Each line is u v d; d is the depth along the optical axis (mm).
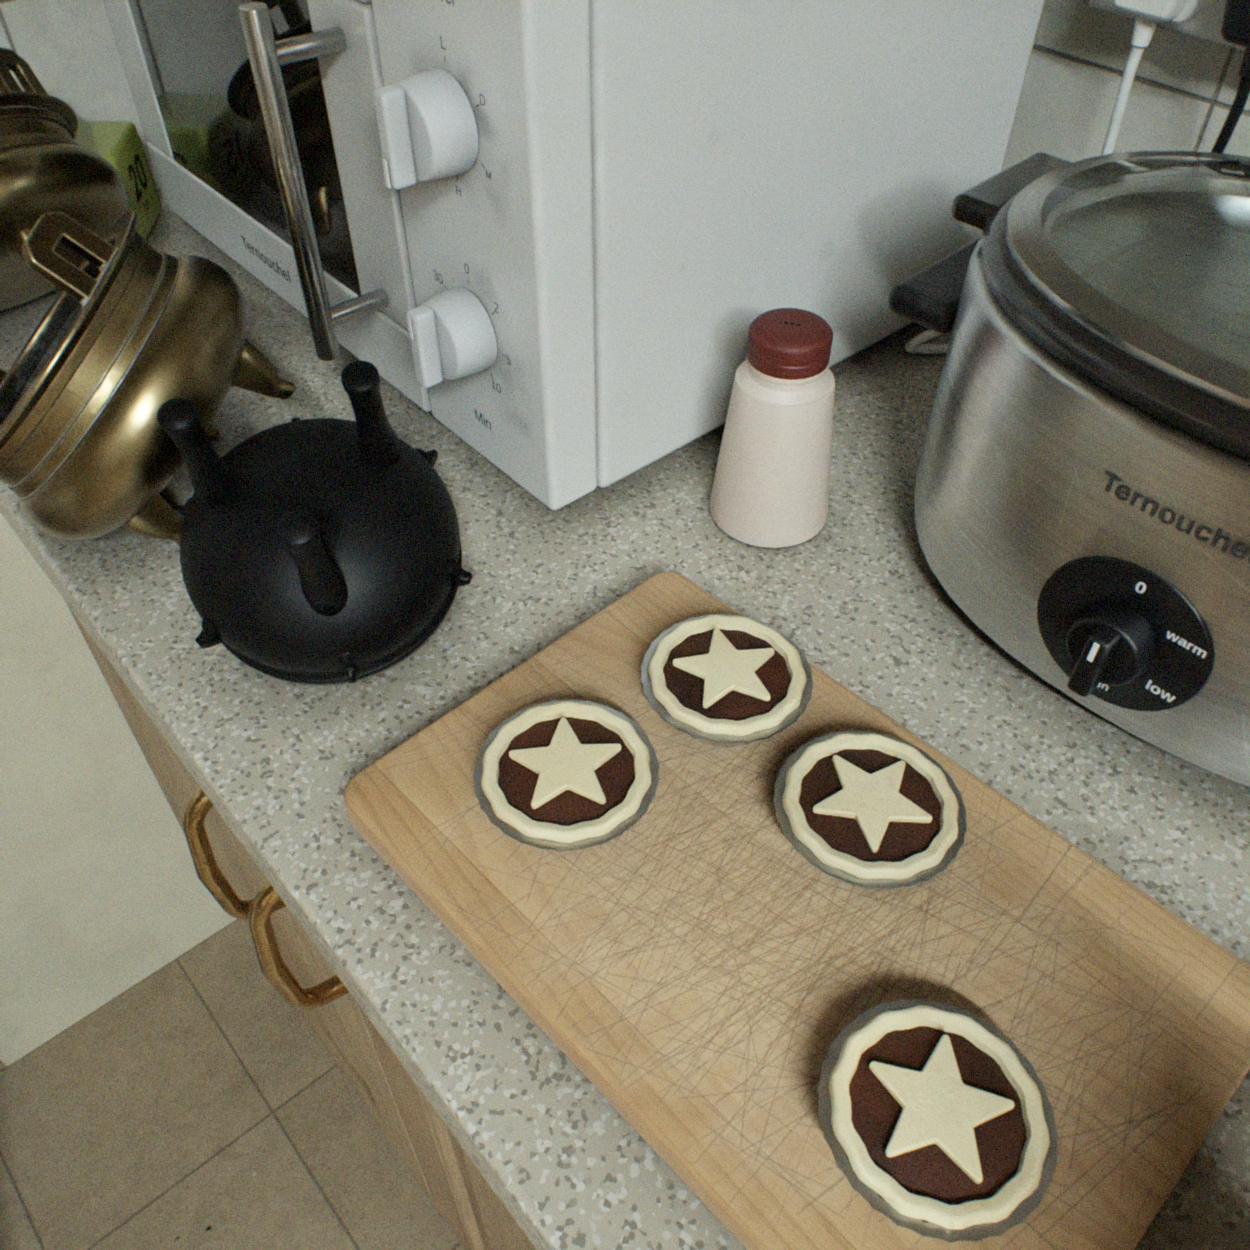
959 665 499
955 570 492
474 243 483
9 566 932
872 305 635
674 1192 343
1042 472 421
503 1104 361
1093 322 387
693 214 494
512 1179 346
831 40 491
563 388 502
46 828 1118
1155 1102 345
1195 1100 346
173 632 510
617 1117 359
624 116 436
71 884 1185
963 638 511
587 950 380
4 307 690
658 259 495
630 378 528
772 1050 356
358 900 414
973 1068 333
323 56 506
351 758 460
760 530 545
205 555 455
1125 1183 329
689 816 419
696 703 434
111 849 1195
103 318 466
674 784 430
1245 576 377
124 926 1278
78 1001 1297
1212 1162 350
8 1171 1198
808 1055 355
